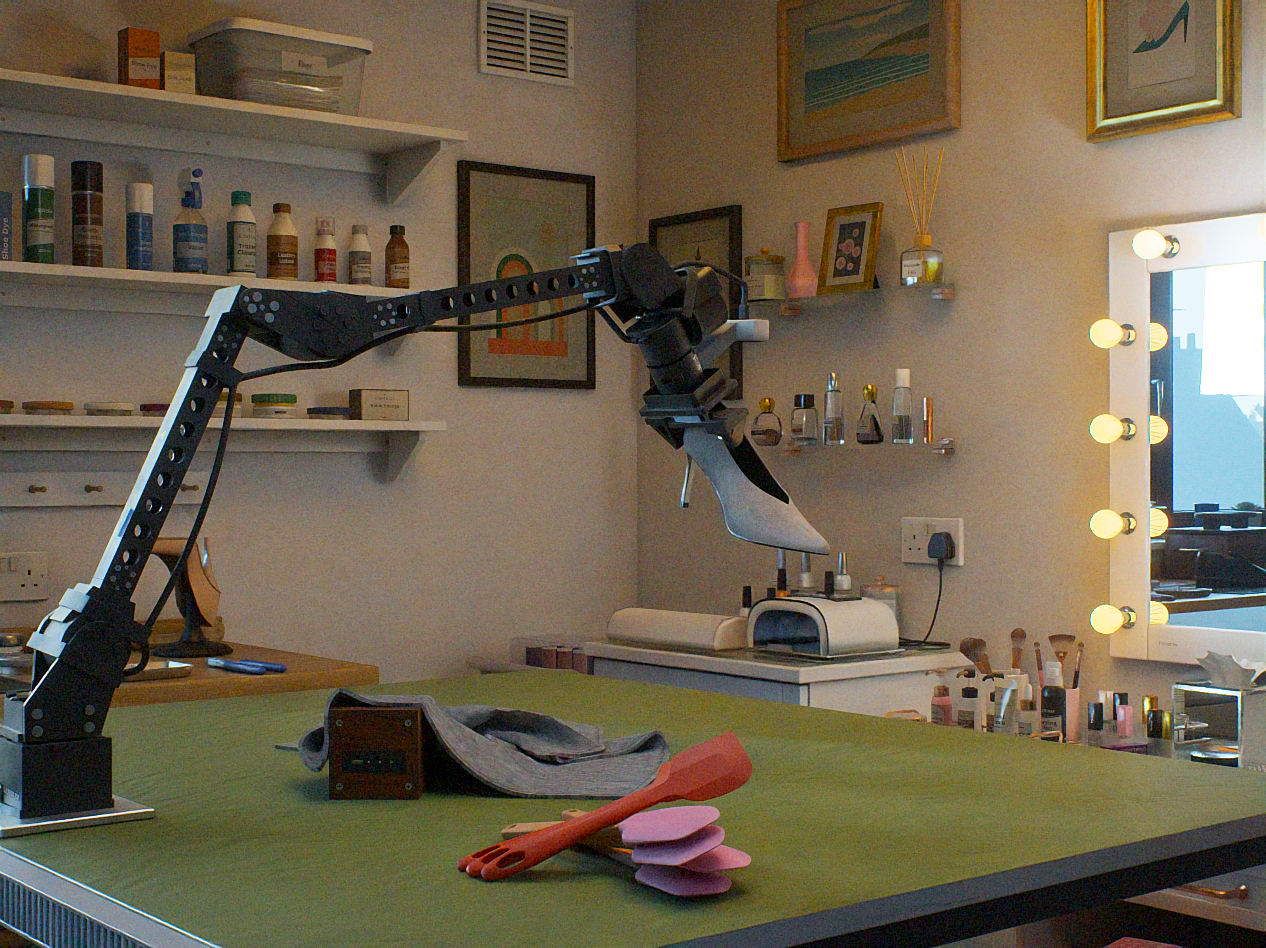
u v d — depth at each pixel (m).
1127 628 2.919
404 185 3.505
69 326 3.178
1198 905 2.314
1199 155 2.848
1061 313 3.061
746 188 3.688
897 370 3.247
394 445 3.538
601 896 1.372
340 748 1.777
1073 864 1.512
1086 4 2.986
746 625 3.137
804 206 3.554
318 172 3.485
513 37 3.767
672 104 3.873
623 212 3.951
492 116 3.736
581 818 1.458
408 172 3.493
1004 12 3.156
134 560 1.754
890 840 1.575
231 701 2.536
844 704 2.982
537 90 3.807
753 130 3.671
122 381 3.239
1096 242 3.004
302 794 1.807
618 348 3.943
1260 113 2.763
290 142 3.423
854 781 1.873
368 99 3.553
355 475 3.535
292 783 1.871
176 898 1.370
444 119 3.663
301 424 3.284
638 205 3.967
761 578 3.657
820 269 3.379
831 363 3.497
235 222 3.254
